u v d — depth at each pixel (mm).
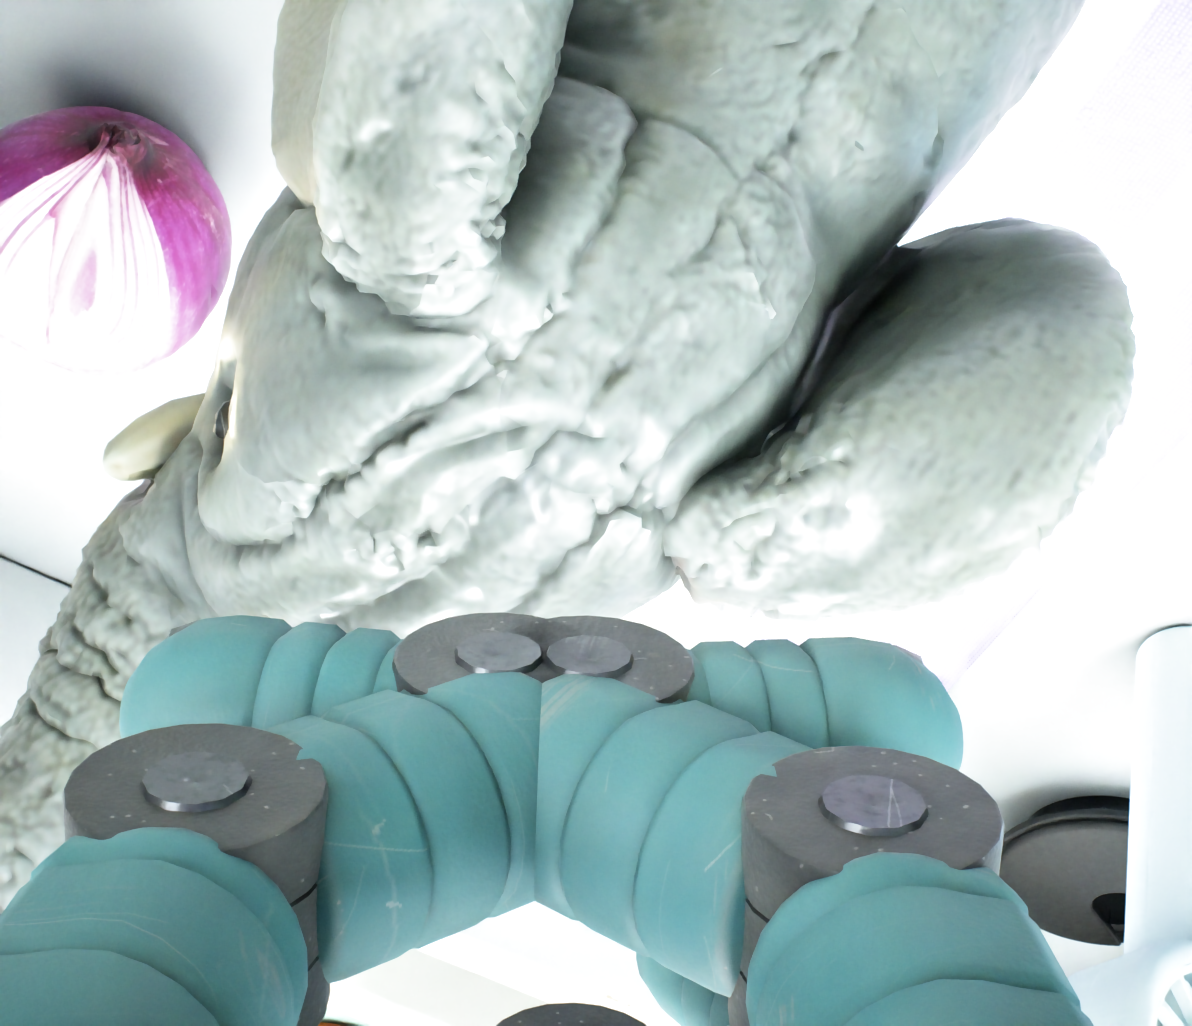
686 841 155
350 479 347
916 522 357
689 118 360
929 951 136
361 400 345
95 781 152
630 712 165
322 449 348
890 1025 131
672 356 353
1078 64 523
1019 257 383
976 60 384
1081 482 363
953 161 398
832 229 377
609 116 358
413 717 162
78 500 726
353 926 154
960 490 357
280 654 173
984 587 668
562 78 364
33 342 604
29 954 134
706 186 357
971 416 358
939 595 362
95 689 395
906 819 151
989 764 741
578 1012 193
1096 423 359
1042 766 736
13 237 562
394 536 349
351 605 364
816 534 356
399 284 339
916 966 135
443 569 356
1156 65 519
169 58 578
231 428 369
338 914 153
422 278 338
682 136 358
